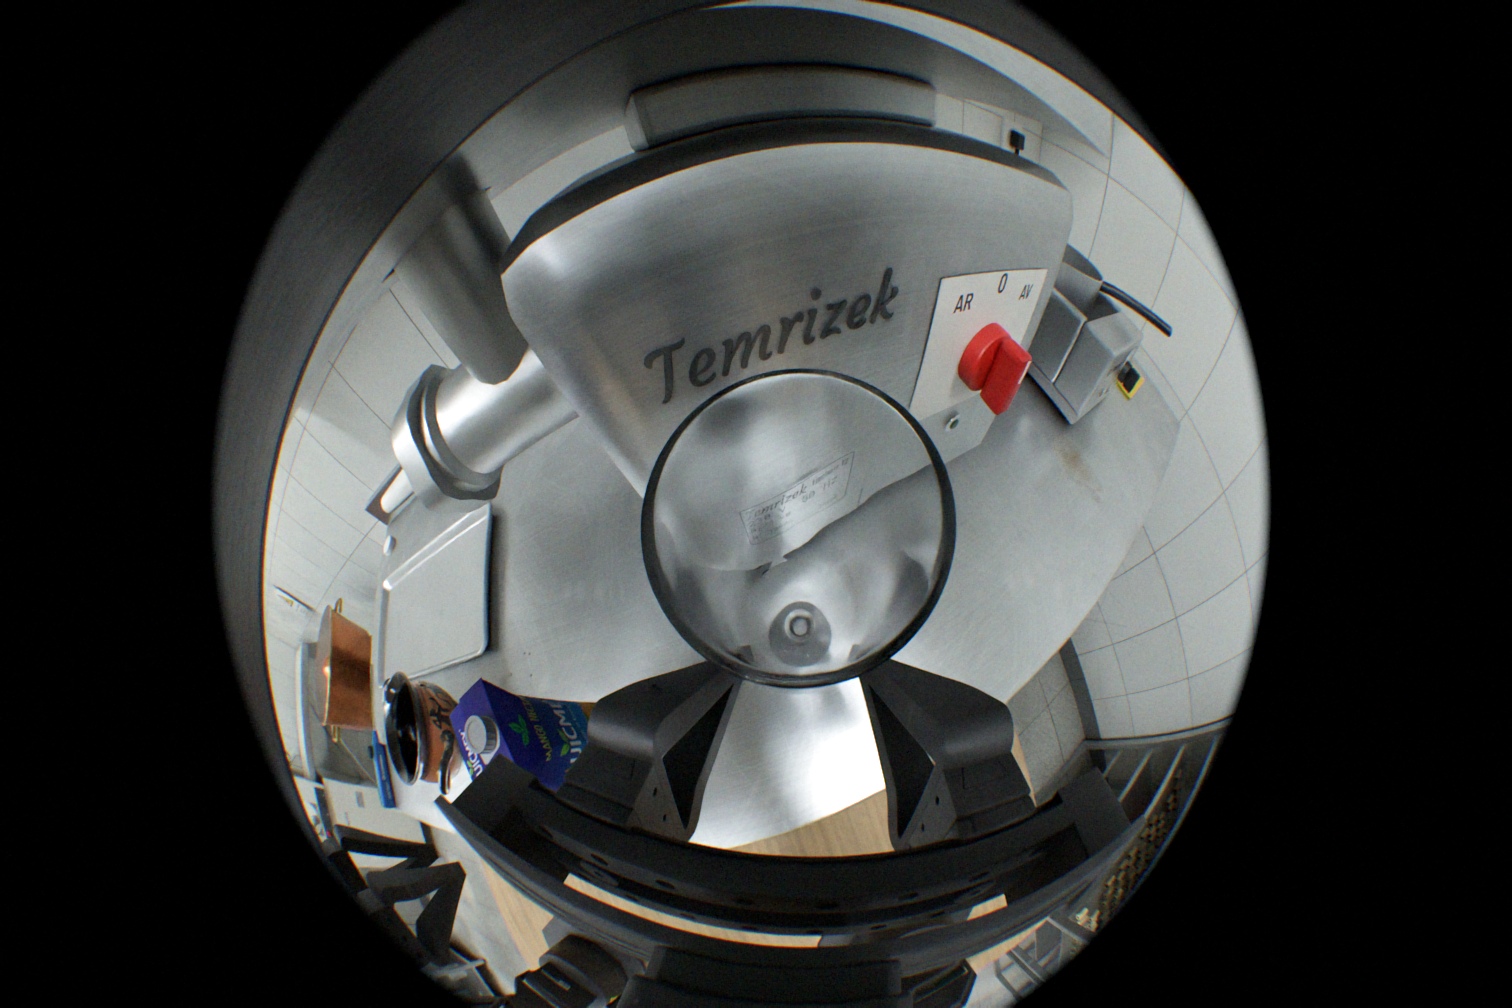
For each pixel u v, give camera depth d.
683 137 0.082
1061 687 0.689
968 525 0.244
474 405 0.146
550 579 0.301
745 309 0.085
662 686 0.084
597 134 0.141
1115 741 0.363
